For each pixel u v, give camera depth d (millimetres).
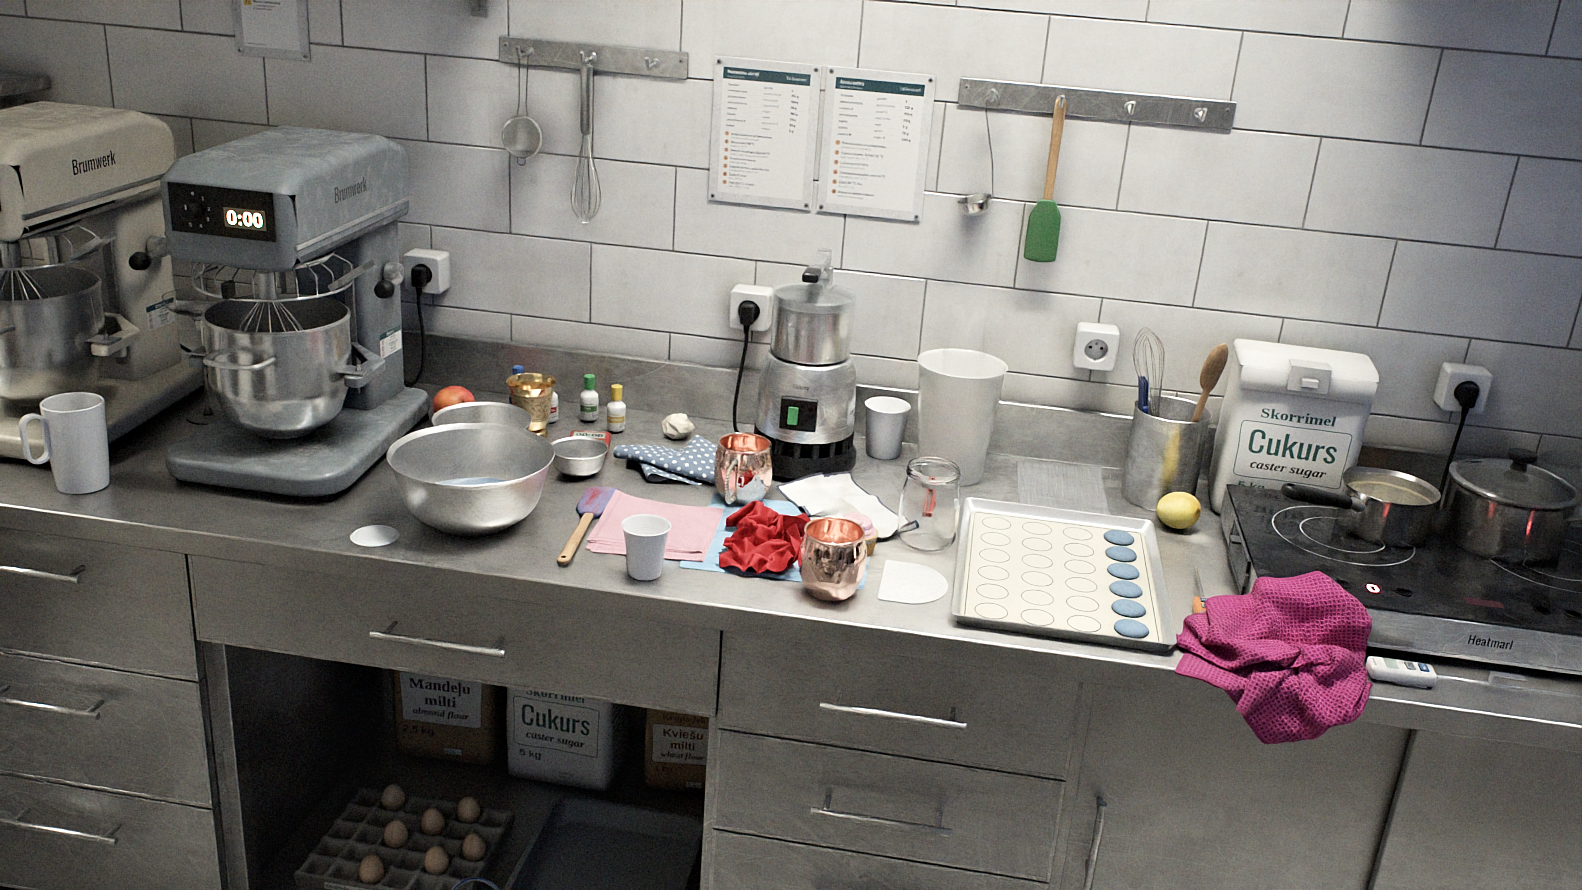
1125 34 2167
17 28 2460
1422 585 1889
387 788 2491
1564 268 2188
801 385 2194
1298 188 2209
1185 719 1886
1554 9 2058
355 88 2400
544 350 2502
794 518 2009
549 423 2423
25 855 2267
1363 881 1934
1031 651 1802
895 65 2240
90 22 2435
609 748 2578
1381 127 2156
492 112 2376
